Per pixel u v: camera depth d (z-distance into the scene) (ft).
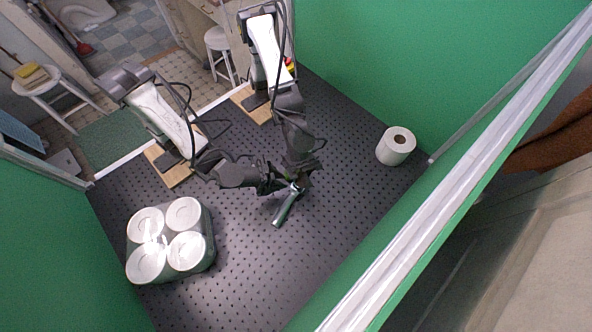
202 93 6.994
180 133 1.746
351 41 2.688
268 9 1.801
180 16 6.431
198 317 2.107
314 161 2.051
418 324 1.050
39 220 1.811
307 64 3.583
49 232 1.812
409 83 2.462
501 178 3.850
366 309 0.512
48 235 1.782
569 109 2.259
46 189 2.149
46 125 6.480
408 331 1.055
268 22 1.809
